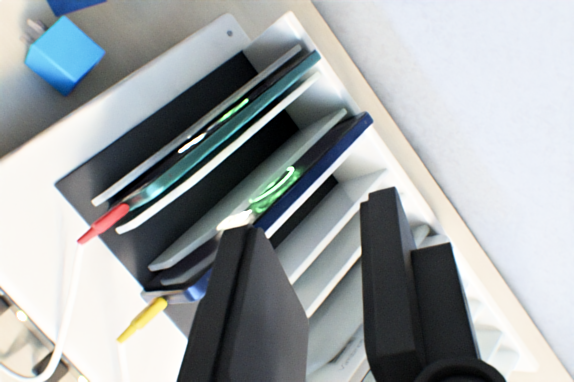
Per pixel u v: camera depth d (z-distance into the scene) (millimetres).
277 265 115
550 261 561
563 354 634
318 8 545
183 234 348
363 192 412
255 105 311
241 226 111
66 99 381
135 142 345
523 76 456
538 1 413
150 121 353
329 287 402
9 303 311
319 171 322
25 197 308
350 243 420
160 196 320
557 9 408
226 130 299
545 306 605
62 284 309
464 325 82
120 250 328
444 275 92
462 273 399
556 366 609
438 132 547
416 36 496
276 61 383
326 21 548
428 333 83
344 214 422
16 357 337
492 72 471
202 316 93
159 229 343
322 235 408
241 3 475
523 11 424
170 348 335
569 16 406
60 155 322
